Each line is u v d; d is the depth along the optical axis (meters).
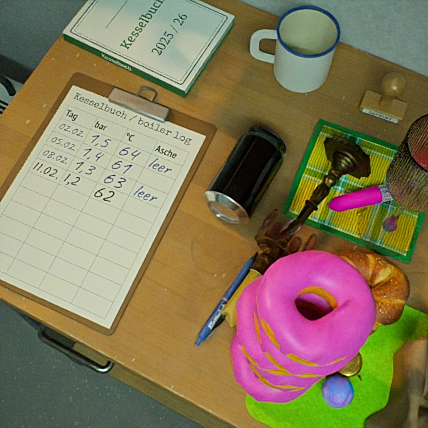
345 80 0.888
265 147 0.771
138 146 0.844
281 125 0.860
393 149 0.838
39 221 0.802
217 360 0.734
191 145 0.844
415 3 0.798
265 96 0.879
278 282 0.523
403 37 0.856
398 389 0.694
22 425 1.548
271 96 0.878
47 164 0.834
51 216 0.804
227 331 0.747
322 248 0.788
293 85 0.865
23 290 0.767
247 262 0.772
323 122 0.856
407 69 0.894
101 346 0.742
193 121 0.860
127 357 0.736
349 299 0.524
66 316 0.755
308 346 0.502
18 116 0.869
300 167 0.829
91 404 1.566
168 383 0.724
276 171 0.787
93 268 0.776
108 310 0.755
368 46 0.904
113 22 0.910
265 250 0.778
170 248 0.790
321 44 0.881
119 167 0.832
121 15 0.915
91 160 0.836
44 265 0.778
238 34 0.922
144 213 0.805
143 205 0.809
